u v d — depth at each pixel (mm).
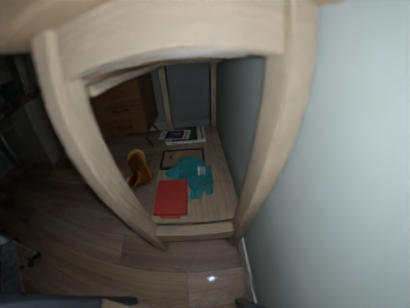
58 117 130
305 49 112
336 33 76
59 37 72
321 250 127
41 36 50
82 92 167
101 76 245
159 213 455
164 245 541
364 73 64
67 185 848
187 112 1499
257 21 108
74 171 1000
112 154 1220
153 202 566
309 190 182
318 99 150
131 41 112
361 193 84
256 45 128
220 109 952
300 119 174
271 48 129
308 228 172
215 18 107
